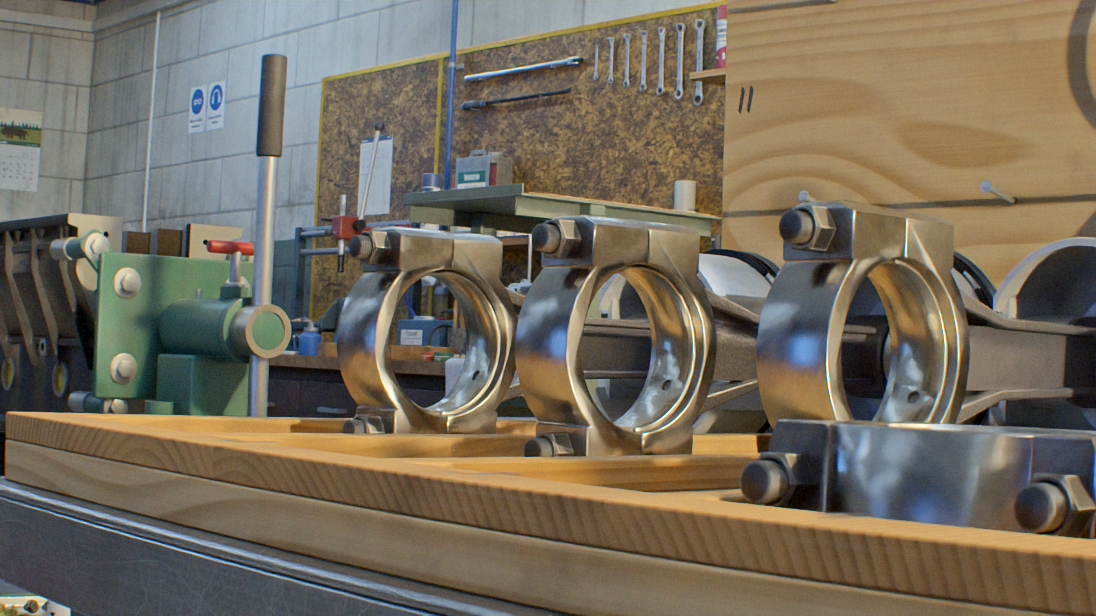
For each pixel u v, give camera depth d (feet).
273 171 5.798
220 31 23.886
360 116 20.725
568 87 17.677
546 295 1.729
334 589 1.255
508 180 18.117
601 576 1.071
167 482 1.539
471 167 18.133
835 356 1.428
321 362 17.395
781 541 0.954
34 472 1.797
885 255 1.475
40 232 6.489
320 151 21.405
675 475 1.574
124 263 6.113
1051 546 0.834
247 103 23.114
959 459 0.985
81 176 27.327
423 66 19.738
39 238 6.499
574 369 1.689
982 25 2.348
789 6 2.644
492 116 18.659
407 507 1.238
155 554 1.485
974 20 2.359
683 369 1.825
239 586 1.363
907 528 0.925
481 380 2.081
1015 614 0.826
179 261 6.270
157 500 1.555
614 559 1.062
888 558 0.893
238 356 5.815
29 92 26.644
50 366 6.718
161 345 6.220
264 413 5.780
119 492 1.621
